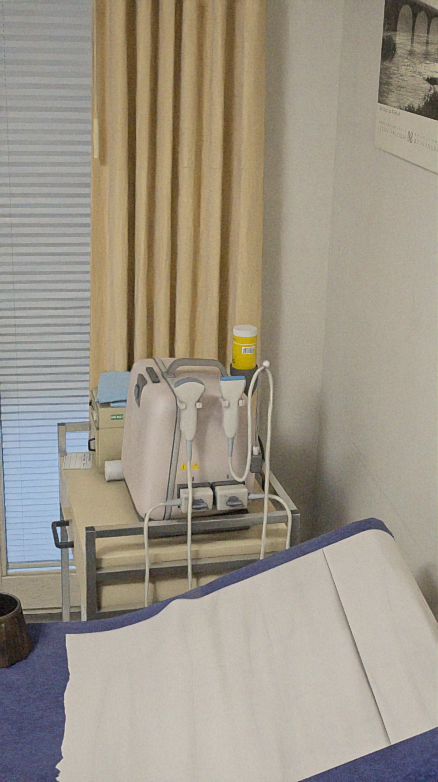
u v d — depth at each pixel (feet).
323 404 9.856
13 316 9.598
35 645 6.320
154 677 5.846
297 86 9.001
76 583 10.522
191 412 7.093
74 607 10.679
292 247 9.452
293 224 9.385
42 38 8.881
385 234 7.876
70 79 9.024
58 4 8.822
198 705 5.355
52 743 5.486
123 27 8.077
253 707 5.257
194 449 7.349
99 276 8.939
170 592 7.498
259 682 5.438
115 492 8.274
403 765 4.552
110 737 5.498
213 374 7.859
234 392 7.130
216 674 5.540
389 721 4.817
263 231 9.367
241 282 8.958
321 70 8.987
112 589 7.385
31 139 9.121
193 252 8.927
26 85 8.980
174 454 7.322
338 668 5.297
